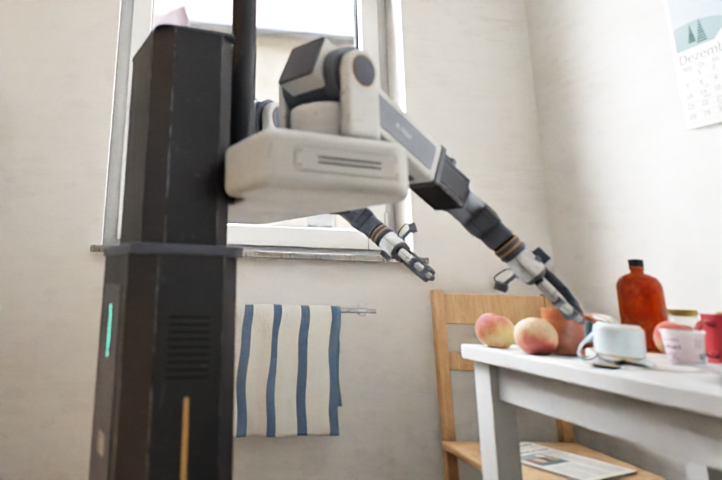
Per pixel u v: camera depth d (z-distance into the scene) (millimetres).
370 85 1019
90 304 1773
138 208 1031
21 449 1651
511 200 2068
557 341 1254
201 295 949
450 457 1678
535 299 1838
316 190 894
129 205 1099
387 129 1093
